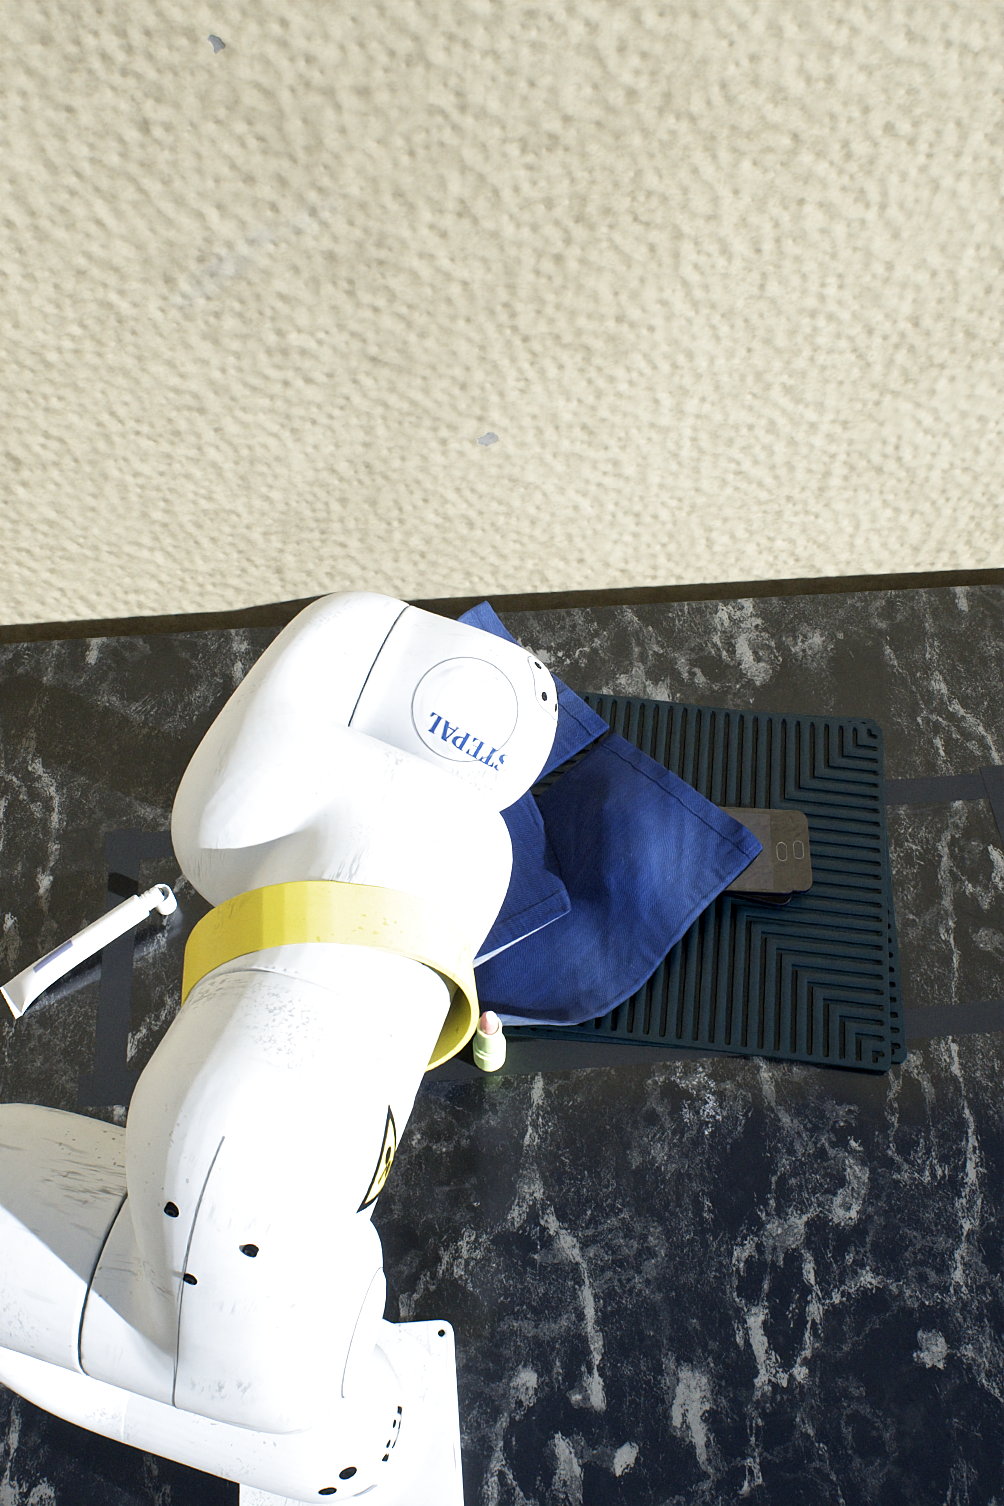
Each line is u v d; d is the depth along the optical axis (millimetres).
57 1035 922
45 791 1029
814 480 1114
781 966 946
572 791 1012
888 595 1140
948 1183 869
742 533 1170
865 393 1028
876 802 1020
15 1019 928
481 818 455
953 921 973
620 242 887
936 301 950
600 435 1049
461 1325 821
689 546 1181
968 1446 782
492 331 947
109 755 1048
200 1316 356
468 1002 436
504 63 767
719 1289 833
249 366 959
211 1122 335
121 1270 389
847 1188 867
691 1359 810
